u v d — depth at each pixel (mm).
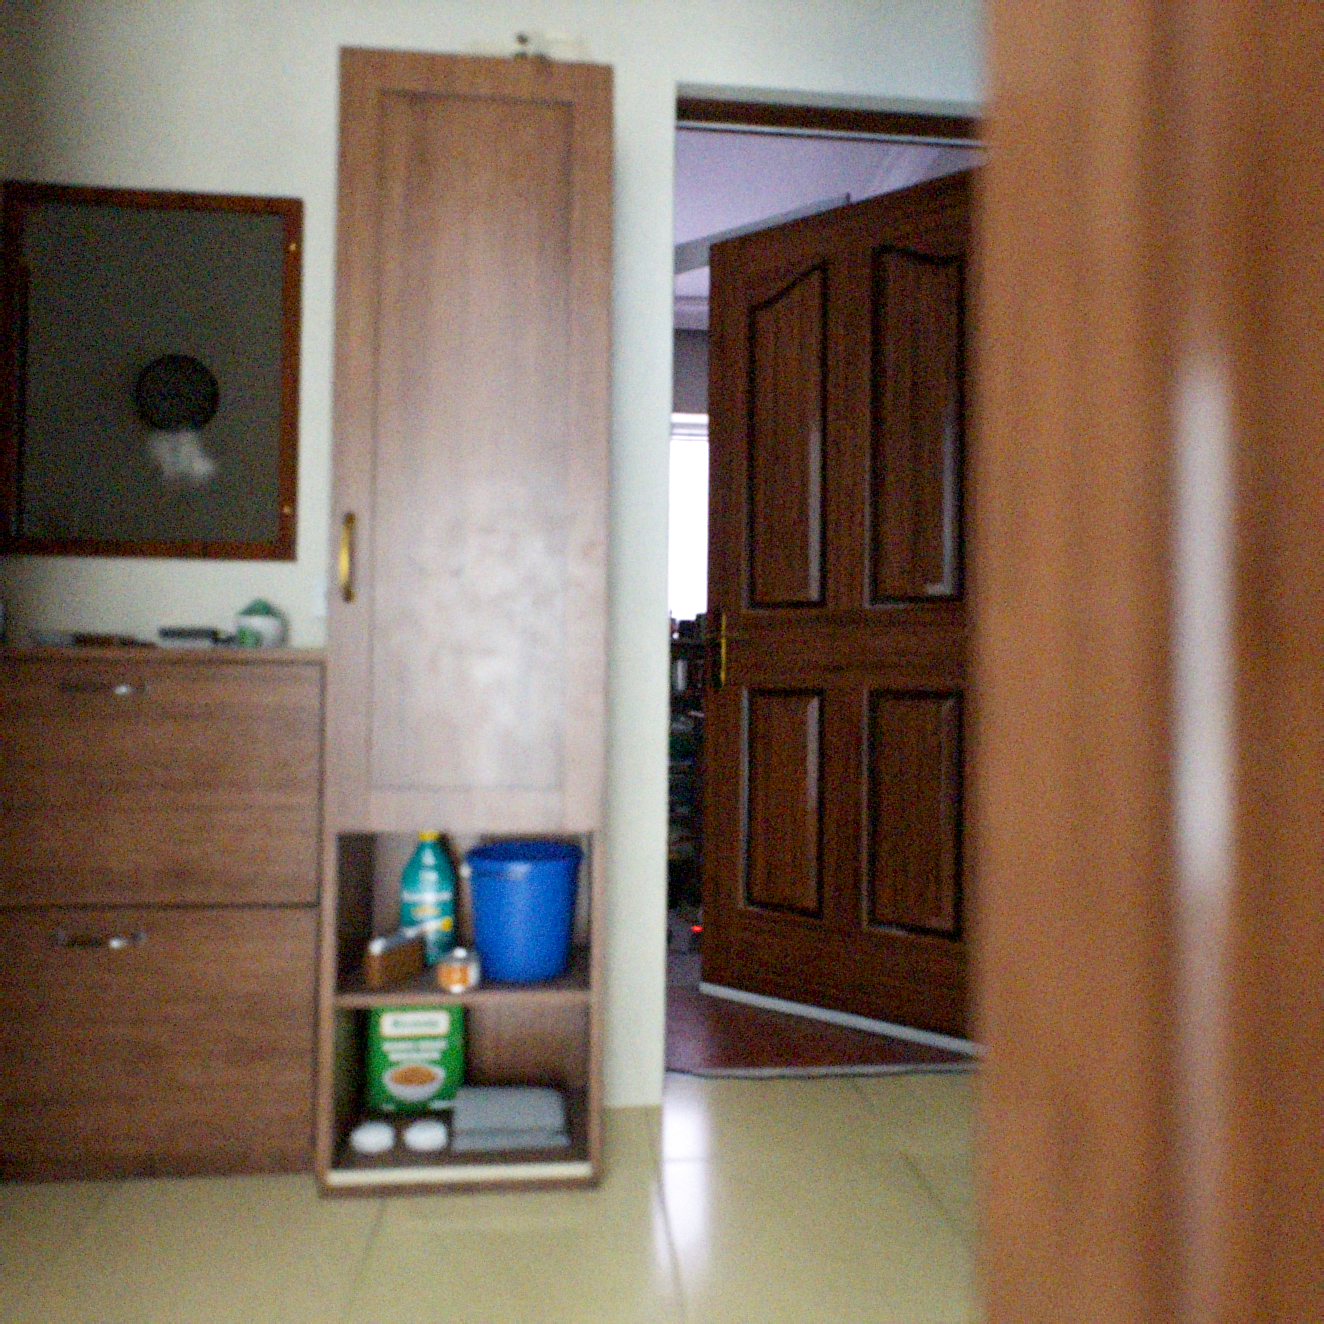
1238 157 410
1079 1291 454
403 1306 1276
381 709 1538
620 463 1915
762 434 2529
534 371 1572
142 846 1577
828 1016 2368
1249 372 408
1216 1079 400
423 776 1541
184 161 1850
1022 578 521
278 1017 1591
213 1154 1602
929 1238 1450
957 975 2201
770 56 1961
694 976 2710
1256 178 410
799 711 2447
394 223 1556
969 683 2202
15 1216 1477
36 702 1566
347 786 1522
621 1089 1889
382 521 1544
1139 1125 411
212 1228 1451
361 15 1887
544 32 1610
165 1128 1571
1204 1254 400
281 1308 1269
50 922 1561
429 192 1562
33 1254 1381
